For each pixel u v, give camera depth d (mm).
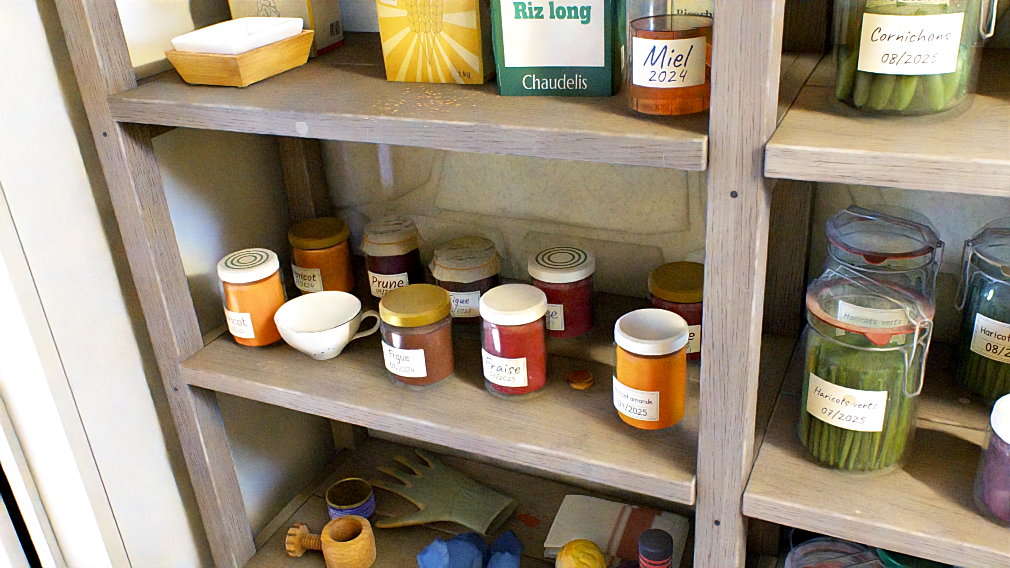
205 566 1281
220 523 1182
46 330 991
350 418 969
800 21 872
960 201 930
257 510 1370
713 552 840
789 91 761
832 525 766
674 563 1153
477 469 1374
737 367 742
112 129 941
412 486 1327
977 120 658
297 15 999
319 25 1010
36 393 1021
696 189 1057
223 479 1164
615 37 767
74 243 1007
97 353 1057
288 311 1065
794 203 954
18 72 918
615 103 764
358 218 1293
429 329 955
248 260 1054
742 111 648
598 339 1047
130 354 1102
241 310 1051
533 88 798
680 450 852
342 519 1215
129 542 1144
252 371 1035
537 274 1012
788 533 1208
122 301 1080
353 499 1277
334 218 1187
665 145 678
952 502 763
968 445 829
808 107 716
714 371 753
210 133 1171
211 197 1189
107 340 1068
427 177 1212
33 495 1117
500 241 1207
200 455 1133
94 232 1029
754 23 617
